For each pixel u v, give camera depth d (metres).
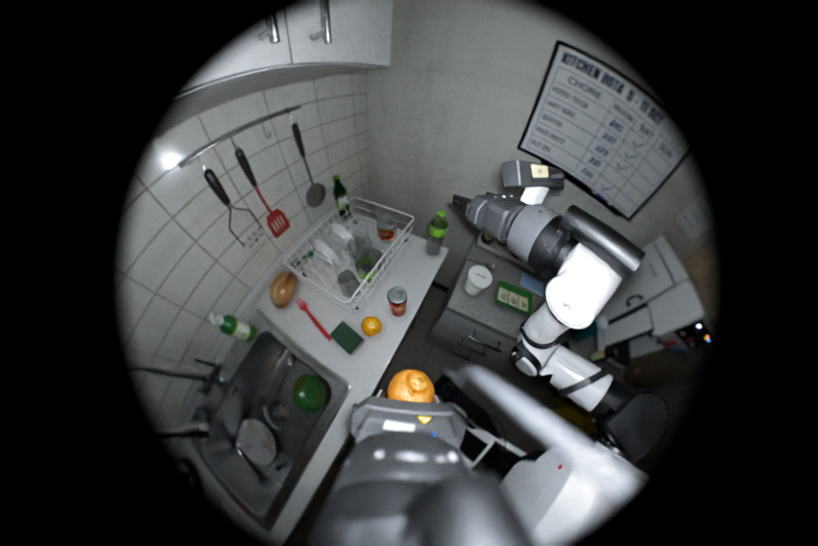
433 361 1.282
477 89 0.381
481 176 0.674
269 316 0.506
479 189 0.731
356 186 0.854
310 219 0.676
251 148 0.287
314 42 0.094
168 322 0.193
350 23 0.096
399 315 0.553
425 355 1.302
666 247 0.264
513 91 0.334
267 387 0.516
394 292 0.479
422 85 0.431
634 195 0.322
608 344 0.470
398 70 0.394
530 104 0.344
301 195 0.566
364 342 0.510
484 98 0.400
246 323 0.444
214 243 0.309
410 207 1.014
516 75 0.282
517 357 0.322
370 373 0.464
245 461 0.284
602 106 0.203
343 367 0.463
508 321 0.587
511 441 0.946
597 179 0.393
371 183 0.961
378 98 0.523
